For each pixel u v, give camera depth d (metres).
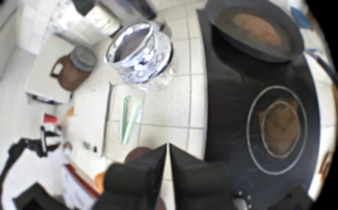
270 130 0.105
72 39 0.416
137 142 0.222
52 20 0.251
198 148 0.164
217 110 0.157
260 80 0.126
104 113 0.267
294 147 0.070
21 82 0.390
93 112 0.294
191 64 0.201
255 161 0.109
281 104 0.100
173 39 0.236
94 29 0.376
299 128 0.070
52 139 0.583
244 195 0.100
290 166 0.066
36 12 0.157
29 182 0.352
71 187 0.308
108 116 0.283
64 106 0.514
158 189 0.067
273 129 0.102
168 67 0.145
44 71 0.308
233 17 0.157
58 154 0.669
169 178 0.173
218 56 0.171
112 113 0.277
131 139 0.230
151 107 0.223
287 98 0.093
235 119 0.140
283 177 0.069
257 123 0.120
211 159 0.145
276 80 0.108
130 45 0.193
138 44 0.198
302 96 0.070
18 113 0.381
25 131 0.429
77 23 0.313
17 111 0.373
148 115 0.223
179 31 0.234
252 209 0.081
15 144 0.178
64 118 0.478
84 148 0.286
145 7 0.150
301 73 0.070
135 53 0.114
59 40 0.339
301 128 0.066
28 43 0.316
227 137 0.141
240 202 0.092
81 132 0.312
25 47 0.334
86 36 0.414
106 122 0.282
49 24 0.265
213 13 0.171
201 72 0.188
